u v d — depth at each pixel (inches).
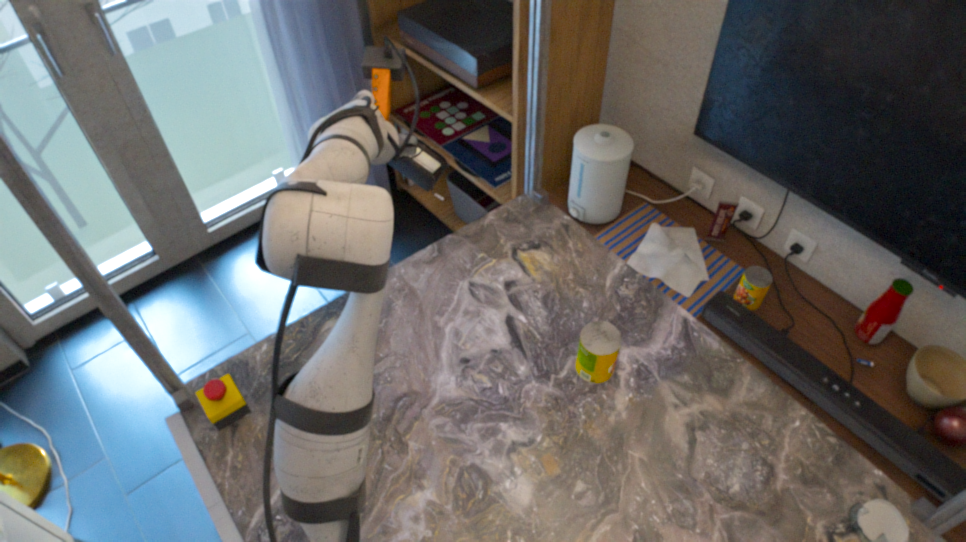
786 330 62.05
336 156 25.32
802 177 60.09
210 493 40.54
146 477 74.55
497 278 52.88
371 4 83.17
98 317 91.40
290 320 90.86
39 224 30.78
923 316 59.84
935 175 49.28
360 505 23.21
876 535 37.78
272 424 21.73
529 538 38.47
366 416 22.64
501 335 48.95
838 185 57.31
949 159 47.67
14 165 28.25
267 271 21.22
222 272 97.29
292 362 47.40
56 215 31.17
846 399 55.55
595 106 79.49
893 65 47.56
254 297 93.83
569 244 55.46
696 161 74.07
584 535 38.54
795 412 44.00
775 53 55.49
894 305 57.93
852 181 55.91
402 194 109.06
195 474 41.43
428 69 97.13
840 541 37.72
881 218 55.37
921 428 54.32
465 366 47.07
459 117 95.29
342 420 21.68
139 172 84.70
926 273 54.35
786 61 55.04
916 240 53.58
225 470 41.53
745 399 44.82
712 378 46.07
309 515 22.39
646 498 40.06
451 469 41.61
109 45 69.75
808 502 39.53
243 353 47.97
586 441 42.86
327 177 24.43
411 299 51.45
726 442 42.59
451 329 49.38
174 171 87.55
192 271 97.50
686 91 69.75
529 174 57.95
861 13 47.45
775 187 66.83
